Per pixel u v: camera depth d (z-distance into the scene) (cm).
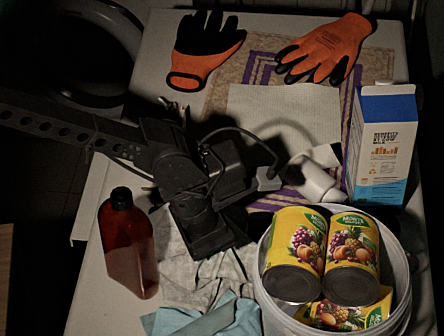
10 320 130.7
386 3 289.5
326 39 169.3
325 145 142.4
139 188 146.4
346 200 142.0
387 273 127.3
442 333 171.1
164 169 110.7
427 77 205.6
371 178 133.1
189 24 181.2
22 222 245.6
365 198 136.2
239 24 180.5
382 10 291.3
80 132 104.8
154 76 168.7
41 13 225.2
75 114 105.5
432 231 188.2
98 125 106.4
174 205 117.9
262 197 143.2
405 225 138.0
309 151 143.3
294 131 154.8
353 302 108.3
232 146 117.5
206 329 121.2
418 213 139.8
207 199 119.7
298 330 103.6
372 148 128.6
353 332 101.8
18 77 253.0
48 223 245.0
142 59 172.9
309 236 107.6
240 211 141.1
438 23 194.1
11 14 237.2
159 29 180.3
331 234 111.8
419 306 126.4
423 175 204.1
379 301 110.3
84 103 244.5
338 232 111.2
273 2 295.5
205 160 117.0
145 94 164.7
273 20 181.1
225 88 164.5
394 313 103.8
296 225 108.8
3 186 256.6
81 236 141.2
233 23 176.9
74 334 125.1
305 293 106.0
